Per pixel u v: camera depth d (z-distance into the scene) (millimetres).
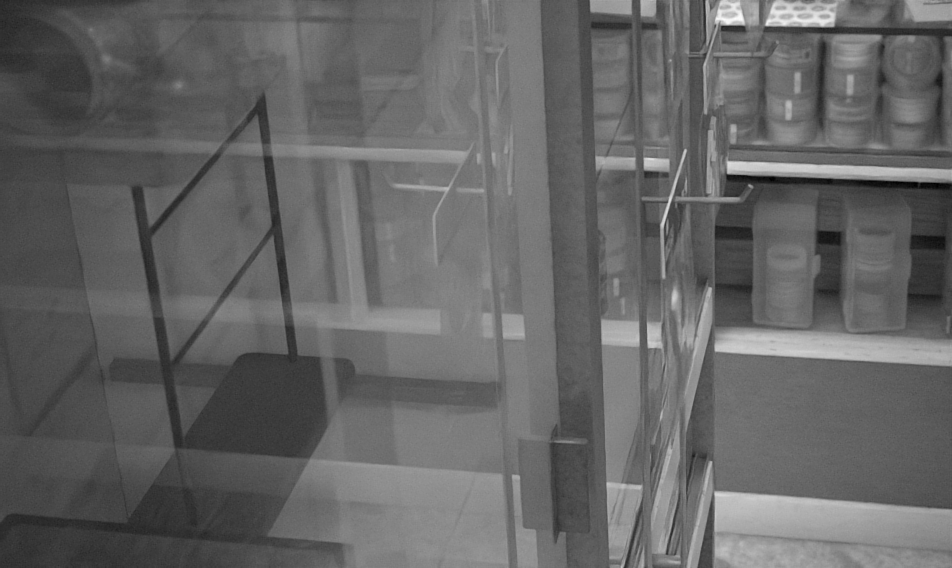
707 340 1806
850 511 3099
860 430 3033
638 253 1122
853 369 2981
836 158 2765
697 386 1883
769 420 3064
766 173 2847
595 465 1169
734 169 2810
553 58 1040
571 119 1056
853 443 3048
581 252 1096
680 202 1107
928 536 3087
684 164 1140
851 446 3051
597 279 1137
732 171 2859
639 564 1427
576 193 1078
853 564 3079
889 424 3014
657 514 1493
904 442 3024
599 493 1191
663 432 1589
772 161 2792
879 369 2970
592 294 1122
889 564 3073
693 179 1772
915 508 3075
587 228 1091
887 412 3005
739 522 3162
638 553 1423
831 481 3093
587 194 1085
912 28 2630
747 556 3117
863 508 3090
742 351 3009
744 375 3033
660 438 1542
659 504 1502
